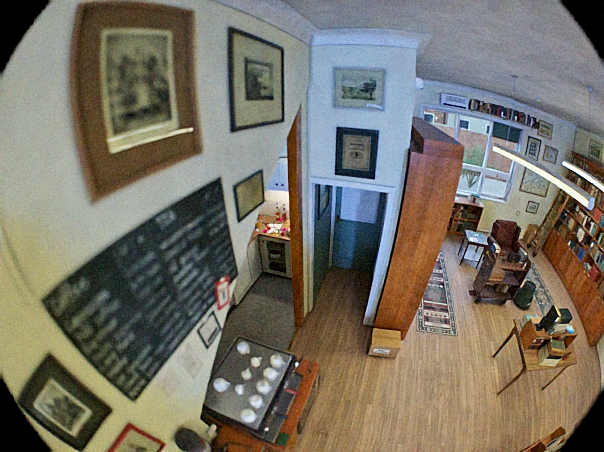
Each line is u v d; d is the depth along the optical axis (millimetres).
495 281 3151
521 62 1248
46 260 400
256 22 1081
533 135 3906
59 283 438
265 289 3991
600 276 2088
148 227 767
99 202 567
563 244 3648
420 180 2010
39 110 298
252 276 3923
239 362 1542
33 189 342
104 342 582
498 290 3320
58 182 420
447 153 1815
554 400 1417
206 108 944
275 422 1415
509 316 3059
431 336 3018
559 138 3549
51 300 403
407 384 2425
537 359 1612
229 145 1165
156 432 766
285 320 3422
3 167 226
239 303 3696
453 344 2835
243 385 1352
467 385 2233
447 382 2343
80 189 495
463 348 2743
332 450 1797
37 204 361
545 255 4372
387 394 2345
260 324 3346
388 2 968
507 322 2963
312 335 3186
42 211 380
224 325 3296
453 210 5159
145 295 775
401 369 2625
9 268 268
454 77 3360
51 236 415
